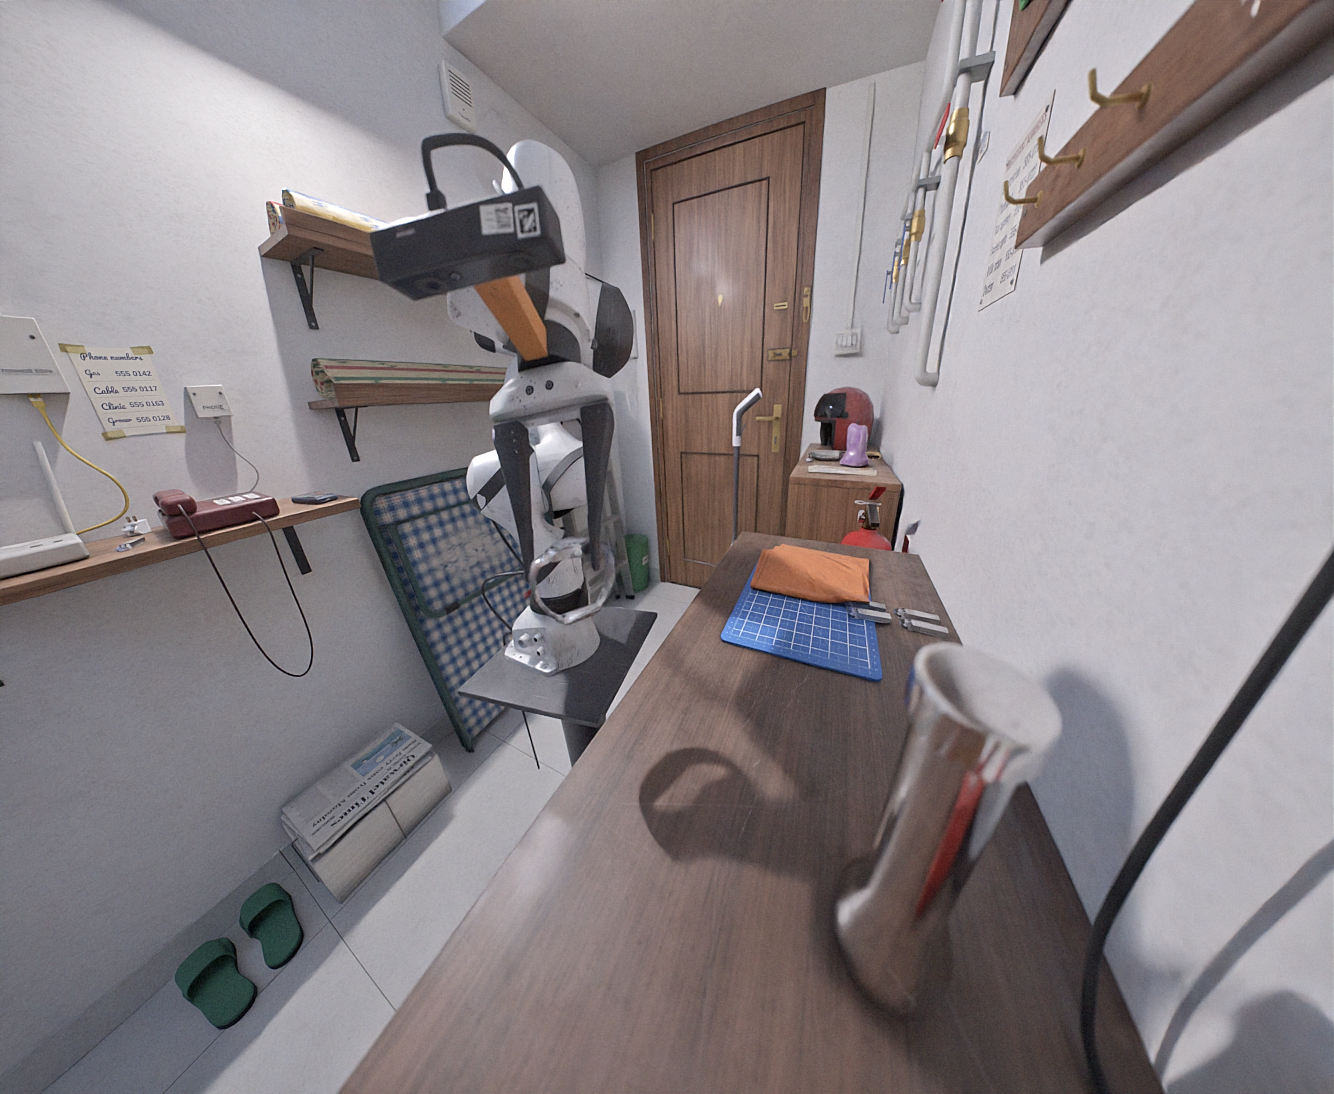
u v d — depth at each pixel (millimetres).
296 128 772
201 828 743
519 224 195
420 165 1043
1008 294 416
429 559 1161
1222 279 163
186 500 571
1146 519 199
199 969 665
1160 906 159
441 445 1227
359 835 889
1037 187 310
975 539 446
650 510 2343
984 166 530
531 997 181
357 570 1025
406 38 949
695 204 1645
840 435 1414
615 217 1810
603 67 1198
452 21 1002
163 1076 568
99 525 576
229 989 676
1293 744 118
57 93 484
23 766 516
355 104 870
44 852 537
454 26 1007
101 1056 577
